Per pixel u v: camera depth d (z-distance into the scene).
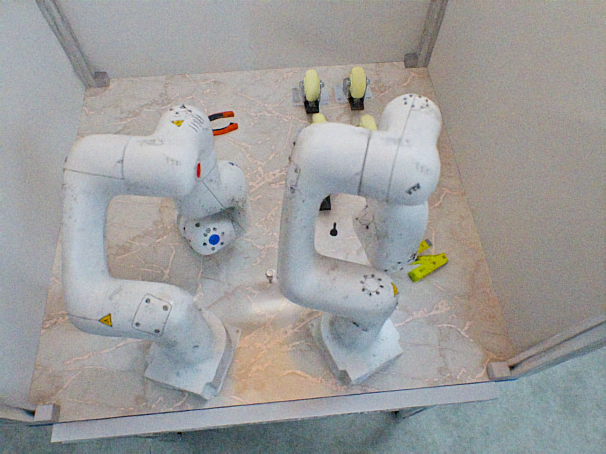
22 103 0.856
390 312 0.622
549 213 0.699
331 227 0.968
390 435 1.612
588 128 0.597
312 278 0.610
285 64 1.178
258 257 0.934
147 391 0.809
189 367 0.755
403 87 1.161
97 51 1.090
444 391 0.816
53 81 0.984
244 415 0.794
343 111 1.121
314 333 0.855
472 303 0.891
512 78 0.776
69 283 0.586
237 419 0.791
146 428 0.783
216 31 1.071
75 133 1.072
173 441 1.597
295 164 0.516
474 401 0.830
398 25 1.103
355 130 0.506
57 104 0.994
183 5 1.004
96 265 0.609
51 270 0.914
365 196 0.523
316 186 0.520
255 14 1.041
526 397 1.675
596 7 0.566
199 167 0.599
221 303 0.887
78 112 1.098
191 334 0.647
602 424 1.634
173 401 0.802
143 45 1.087
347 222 0.974
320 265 0.620
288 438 1.605
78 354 0.839
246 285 0.905
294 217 0.547
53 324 0.865
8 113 0.808
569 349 0.627
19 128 0.839
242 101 1.134
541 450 1.593
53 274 0.913
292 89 1.150
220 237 0.800
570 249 0.655
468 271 0.923
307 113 1.082
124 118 1.106
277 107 1.126
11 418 0.703
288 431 1.615
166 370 0.754
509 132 0.800
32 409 0.761
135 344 0.848
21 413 0.741
